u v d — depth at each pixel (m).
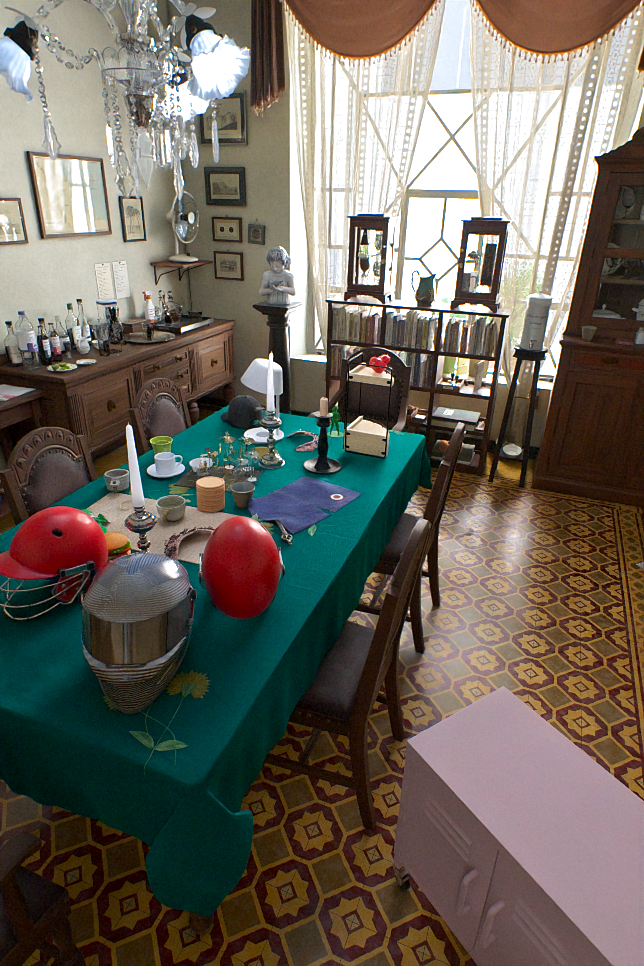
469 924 1.393
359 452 2.604
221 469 2.422
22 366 3.383
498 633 2.667
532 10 3.268
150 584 1.284
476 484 4.074
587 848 1.213
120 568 1.306
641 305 3.622
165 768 1.149
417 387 4.103
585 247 3.501
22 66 1.274
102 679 1.235
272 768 2.010
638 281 3.499
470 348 3.885
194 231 4.791
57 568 1.517
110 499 2.161
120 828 1.300
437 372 4.040
